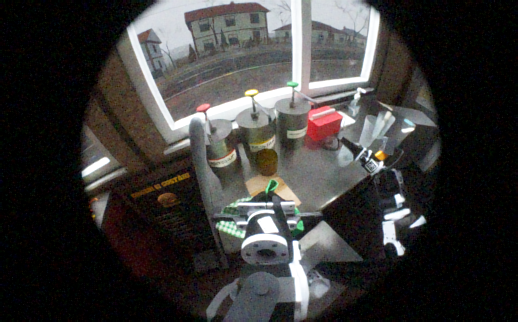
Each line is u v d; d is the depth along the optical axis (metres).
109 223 0.373
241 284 0.071
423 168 1.155
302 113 0.454
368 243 0.854
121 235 0.412
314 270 0.474
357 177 0.446
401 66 0.856
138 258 0.435
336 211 1.152
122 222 0.461
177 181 0.614
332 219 1.104
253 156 0.527
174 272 0.632
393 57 0.726
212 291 0.735
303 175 0.490
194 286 0.753
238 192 0.469
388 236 0.229
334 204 0.688
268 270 0.084
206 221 0.815
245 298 0.053
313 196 0.426
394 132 0.594
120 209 0.488
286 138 0.548
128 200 0.531
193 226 0.796
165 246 0.717
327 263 0.437
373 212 1.046
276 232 0.132
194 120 0.181
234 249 0.331
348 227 1.013
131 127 0.408
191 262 0.915
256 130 0.432
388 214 0.259
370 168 0.319
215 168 0.479
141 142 0.467
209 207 0.338
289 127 0.503
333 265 0.366
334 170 0.486
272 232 0.131
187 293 0.697
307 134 0.649
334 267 0.342
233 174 0.527
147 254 0.515
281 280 0.067
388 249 0.213
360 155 0.321
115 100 0.315
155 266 0.514
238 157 0.514
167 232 0.741
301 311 0.053
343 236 0.966
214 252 0.981
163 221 0.688
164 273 0.543
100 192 0.473
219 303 0.080
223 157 0.444
